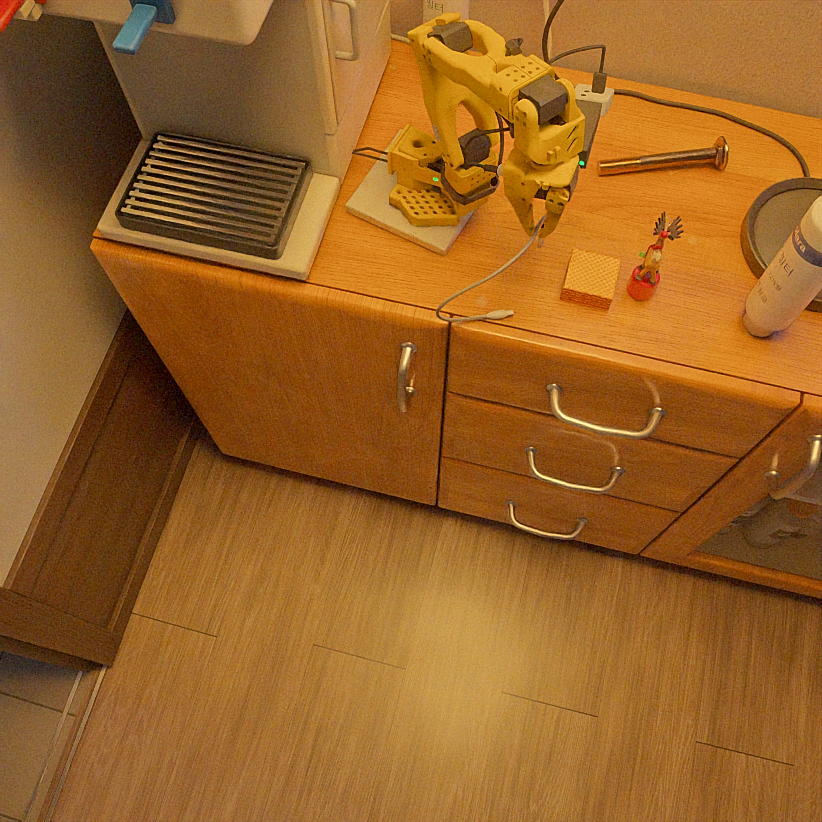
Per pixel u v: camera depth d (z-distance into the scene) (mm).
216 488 1665
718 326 900
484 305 913
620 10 972
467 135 829
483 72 701
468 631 1545
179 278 957
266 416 1327
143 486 1508
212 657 1528
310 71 803
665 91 1043
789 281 784
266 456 1535
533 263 935
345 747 1462
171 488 1617
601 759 1449
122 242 953
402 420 1190
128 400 1366
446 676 1511
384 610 1562
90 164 1085
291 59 794
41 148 971
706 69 1017
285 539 1620
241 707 1491
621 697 1493
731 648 1526
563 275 928
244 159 952
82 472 1263
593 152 1001
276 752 1459
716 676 1506
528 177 728
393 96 1041
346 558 1604
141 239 919
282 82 827
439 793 1429
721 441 985
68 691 1502
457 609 1562
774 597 1565
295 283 928
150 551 1582
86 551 1336
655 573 1587
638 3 957
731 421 931
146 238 916
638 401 946
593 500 1295
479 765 1448
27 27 890
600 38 1017
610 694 1495
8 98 889
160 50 827
